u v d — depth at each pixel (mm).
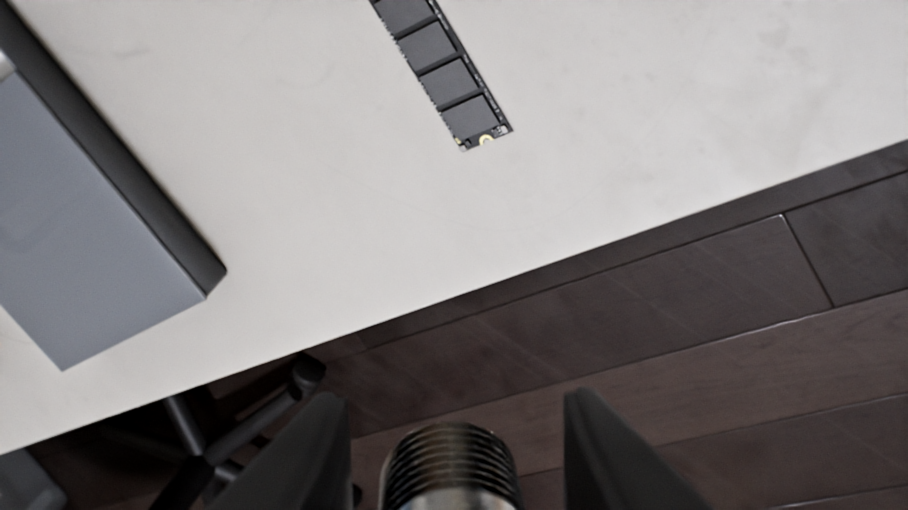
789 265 1276
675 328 1386
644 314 1391
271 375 1718
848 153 338
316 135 409
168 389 528
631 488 73
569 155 374
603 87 356
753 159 351
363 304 449
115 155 441
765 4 322
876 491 1416
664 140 358
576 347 1462
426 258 423
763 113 341
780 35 325
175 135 434
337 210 426
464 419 1617
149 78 423
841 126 334
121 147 445
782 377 1369
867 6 312
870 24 314
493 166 388
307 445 82
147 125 437
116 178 438
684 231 1302
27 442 599
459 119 380
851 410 1359
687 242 1309
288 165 422
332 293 452
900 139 330
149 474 1993
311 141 411
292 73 397
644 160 365
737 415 1428
